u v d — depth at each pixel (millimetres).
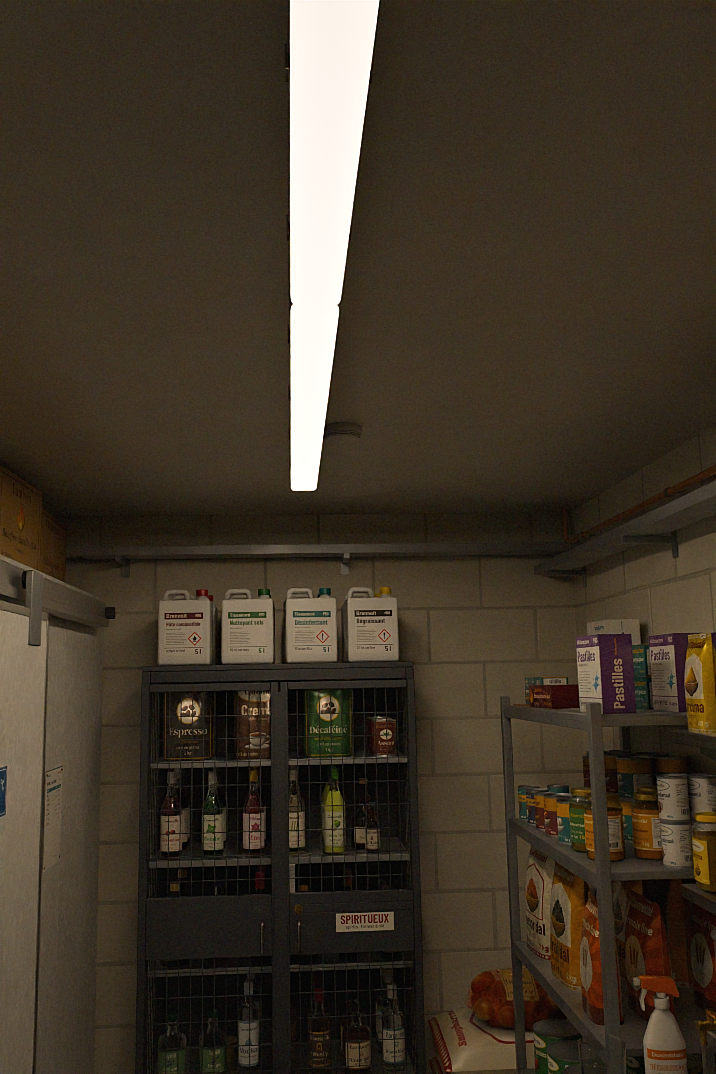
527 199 1366
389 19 988
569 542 3778
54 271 1573
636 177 1311
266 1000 3565
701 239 1502
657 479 3024
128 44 1019
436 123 1175
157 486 3298
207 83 1088
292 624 3411
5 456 2827
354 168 1143
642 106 1148
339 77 966
